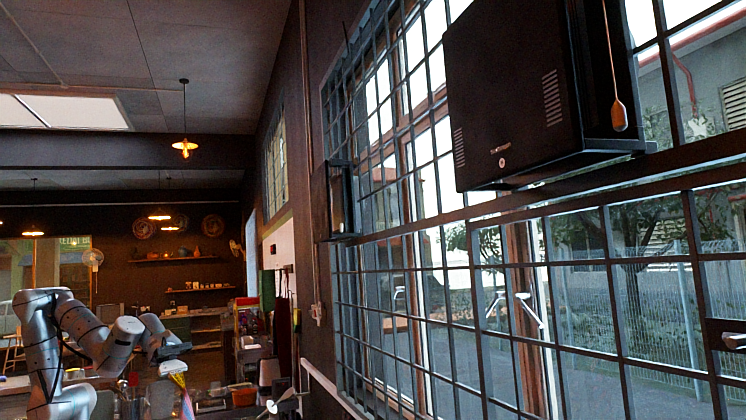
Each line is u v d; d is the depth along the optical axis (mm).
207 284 10956
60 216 10350
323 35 2770
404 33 1539
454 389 1266
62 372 1759
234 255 10264
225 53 4595
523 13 724
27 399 4160
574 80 638
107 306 10357
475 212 1113
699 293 617
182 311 10651
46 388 1678
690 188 619
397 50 1960
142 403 2807
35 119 5949
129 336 1668
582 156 765
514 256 1202
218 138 7126
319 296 3030
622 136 690
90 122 6196
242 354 4585
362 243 1972
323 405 3039
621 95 690
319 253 3034
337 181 2201
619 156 697
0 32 3949
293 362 3592
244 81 5287
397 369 1675
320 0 2820
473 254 1148
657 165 655
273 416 3843
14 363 9624
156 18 3902
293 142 3886
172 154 6891
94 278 10386
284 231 4511
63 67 4652
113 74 4883
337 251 2587
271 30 4222
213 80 5203
